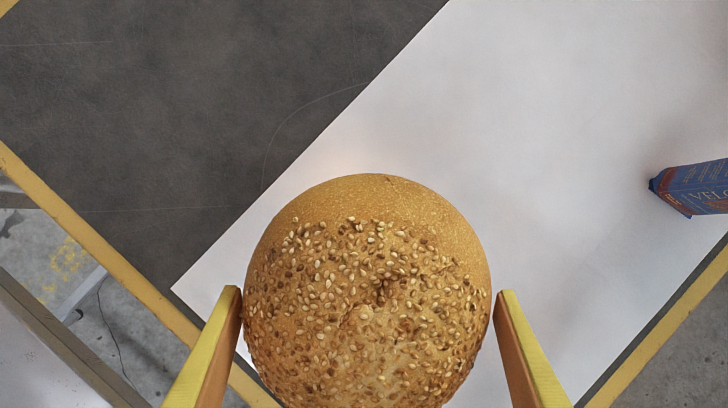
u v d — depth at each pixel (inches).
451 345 5.22
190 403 4.42
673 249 14.30
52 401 14.31
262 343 5.35
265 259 5.48
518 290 13.92
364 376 5.07
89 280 41.61
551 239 14.02
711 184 11.94
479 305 5.44
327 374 5.08
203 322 13.44
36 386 14.29
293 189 13.67
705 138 14.47
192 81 13.64
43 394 14.30
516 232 13.99
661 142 14.36
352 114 13.84
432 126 13.95
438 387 5.32
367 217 5.24
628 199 14.23
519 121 14.09
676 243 14.31
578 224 14.09
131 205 13.43
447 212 5.60
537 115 14.13
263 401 13.50
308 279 5.11
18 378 14.27
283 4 13.87
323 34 13.92
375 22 14.02
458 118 14.01
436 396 5.36
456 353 5.27
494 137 14.03
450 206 5.75
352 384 5.09
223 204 13.58
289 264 5.21
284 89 13.79
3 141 13.27
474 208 13.95
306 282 5.11
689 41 14.50
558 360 13.98
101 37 13.53
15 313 14.37
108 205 13.39
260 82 13.76
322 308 5.05
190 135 13.59
